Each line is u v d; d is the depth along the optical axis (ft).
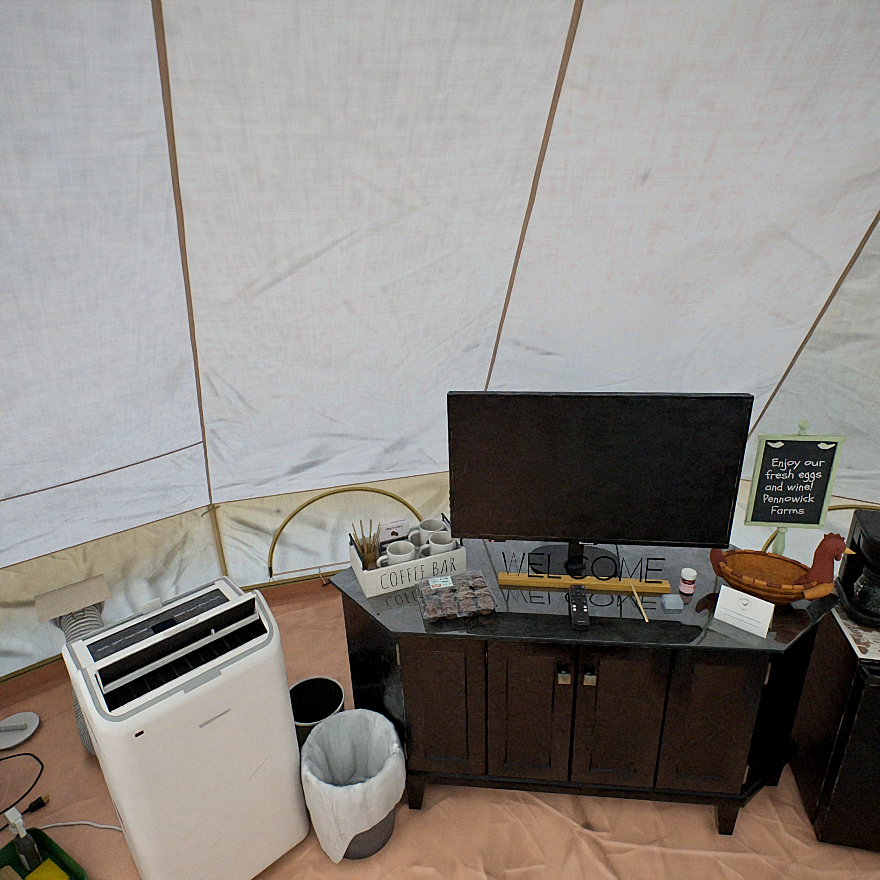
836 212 3.502
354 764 6.200
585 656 5.194
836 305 4.426
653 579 5.744
